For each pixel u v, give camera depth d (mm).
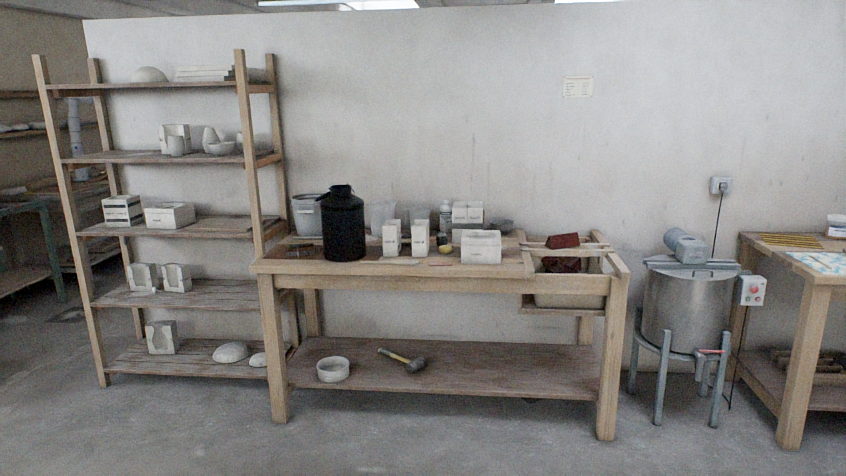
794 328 2962
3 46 4425
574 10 2644
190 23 2866
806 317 2275
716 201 2820
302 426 2685
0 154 4409
